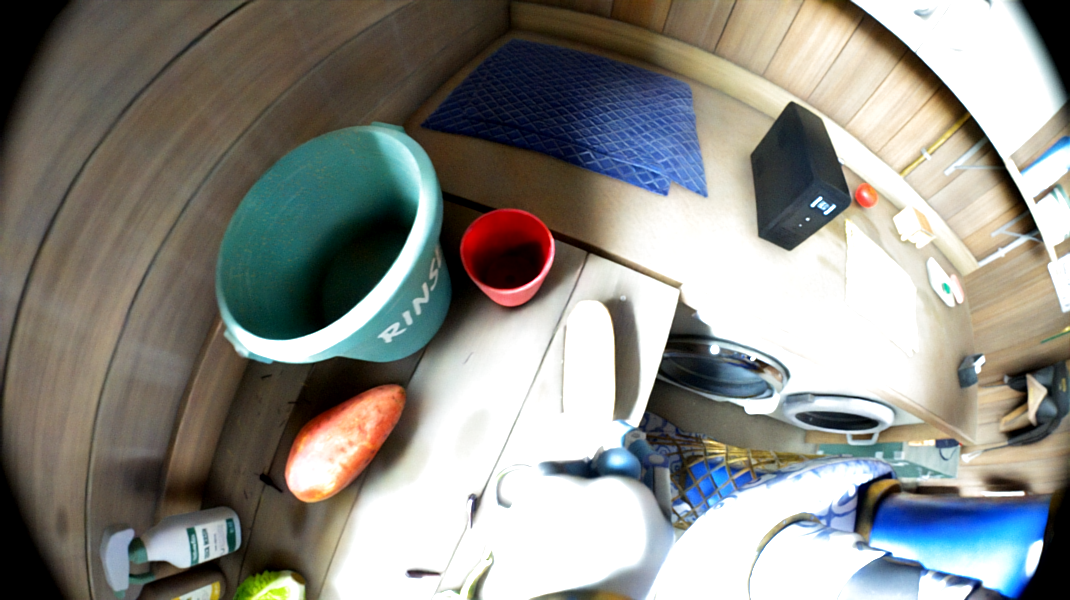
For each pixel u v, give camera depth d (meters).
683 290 0.446
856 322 0.437
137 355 0.191
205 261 0.277
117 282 0.154
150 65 0.106
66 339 0.090
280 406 0.361
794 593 0.176
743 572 0.252
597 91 0.591
